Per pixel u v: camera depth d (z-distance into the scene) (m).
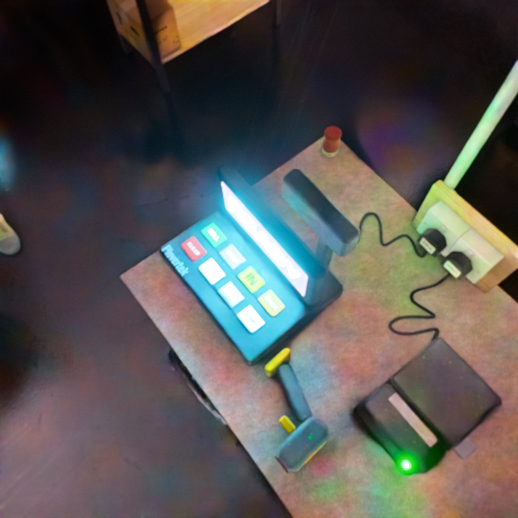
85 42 2.521
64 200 2.166
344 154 1.145
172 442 1.771
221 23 2.345
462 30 2.514
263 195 1.105
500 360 0.955
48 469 1.746
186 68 2.451
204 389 0.939
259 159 2.239
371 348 0.966
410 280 1.020
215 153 2.255
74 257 2.059
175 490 1.712
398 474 0.879
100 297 1.988
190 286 0.971
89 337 1.925
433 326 0.982
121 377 1.862
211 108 2.354
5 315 1.965
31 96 2.390
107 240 2.088
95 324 1.945
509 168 2.197
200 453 1.755
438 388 0.822
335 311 0.996
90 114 2.347
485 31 2.508
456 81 2.391
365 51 2.476
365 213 1.083
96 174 2.217
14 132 2.309
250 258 0.990
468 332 0.976
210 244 1.004
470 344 0.967
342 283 1.019
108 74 2.440
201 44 2.510
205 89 2.399
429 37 2.502
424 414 0.809
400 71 2.422
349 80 2.407
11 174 2.221
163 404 1.822
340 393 0.933
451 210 0.921
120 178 2.207
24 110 2.358
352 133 2.286
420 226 0.980
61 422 1.805
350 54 2.470
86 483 1.726
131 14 2.096
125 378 1.861
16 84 2.419
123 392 1.841
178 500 1.700
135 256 2.057
